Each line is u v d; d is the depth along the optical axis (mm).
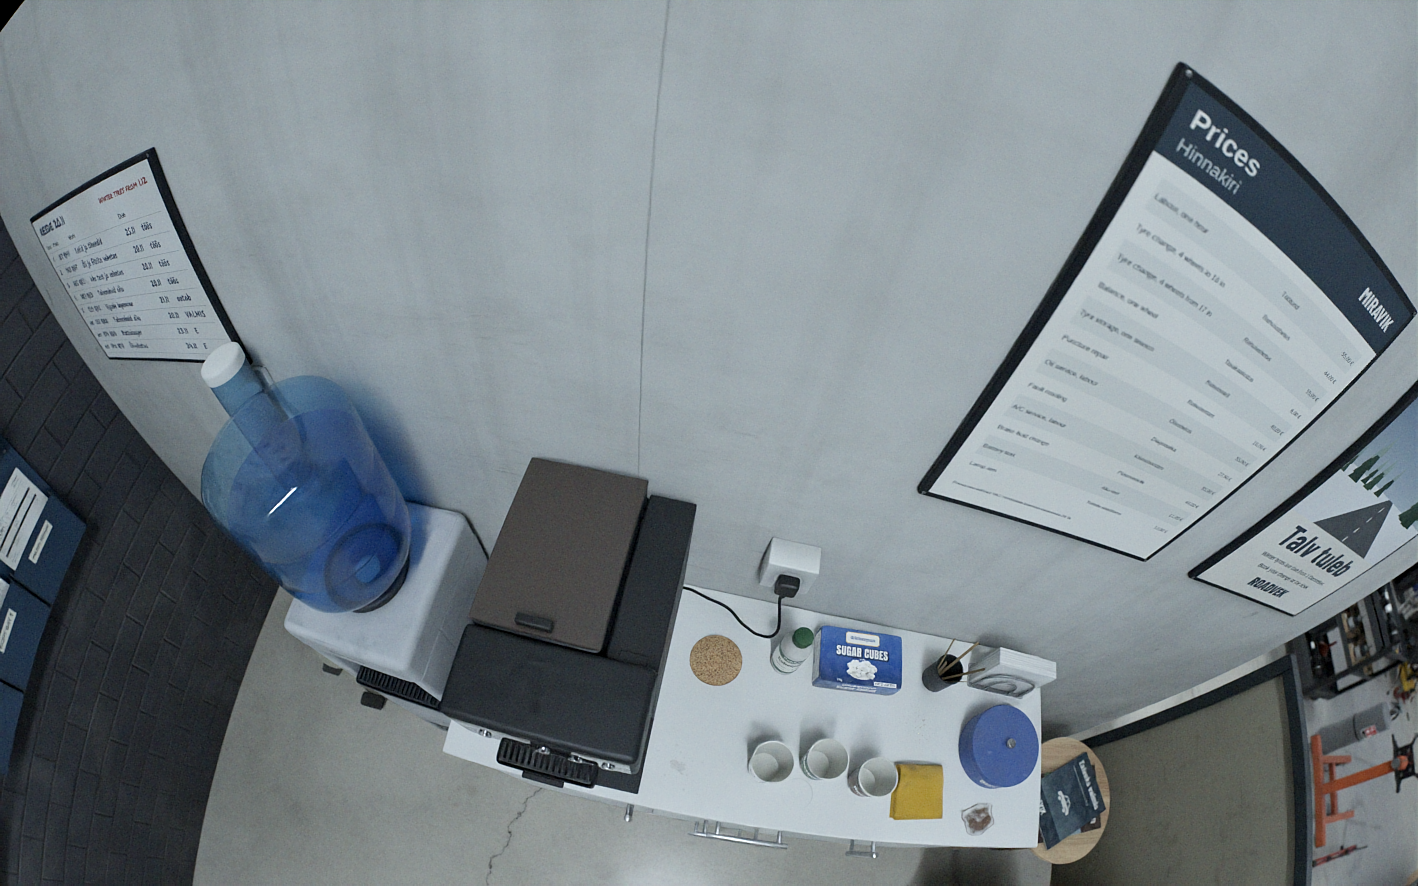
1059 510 691
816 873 1646
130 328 562
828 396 624
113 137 235
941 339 519
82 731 761
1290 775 775
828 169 385
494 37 287
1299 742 771
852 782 939
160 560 1113
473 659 649
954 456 649
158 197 346
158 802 1069
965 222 398
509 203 445
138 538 1003
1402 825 1843
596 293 541
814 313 526
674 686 1020
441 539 956
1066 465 613
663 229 464
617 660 682
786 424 679
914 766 982
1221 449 504
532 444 796
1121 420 525
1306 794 700
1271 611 796
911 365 558
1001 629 1070
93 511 803
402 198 434
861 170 379
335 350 647
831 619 1127
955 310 484
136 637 1021
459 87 328
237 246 463
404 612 882
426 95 331
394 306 572
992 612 1012
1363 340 282
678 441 743
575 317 574
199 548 1296
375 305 571
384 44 274
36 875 434
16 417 463
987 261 426
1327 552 578
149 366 682
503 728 619
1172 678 1167
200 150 318
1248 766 923
